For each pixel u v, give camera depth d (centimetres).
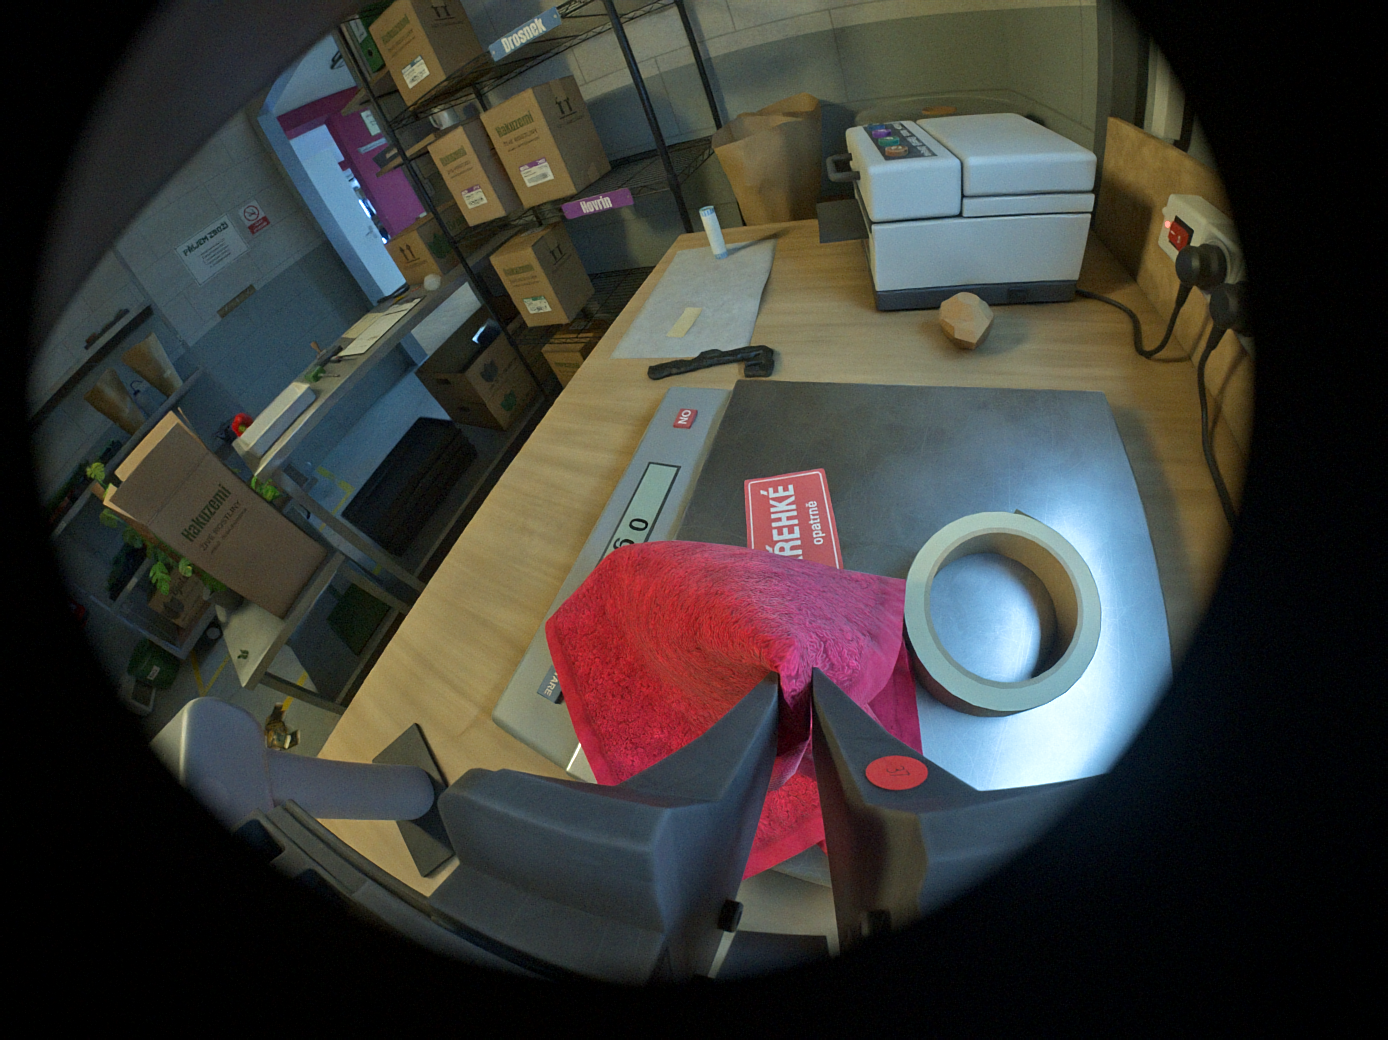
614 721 18.3
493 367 159.5
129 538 70.8
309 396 99.9
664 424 36.9
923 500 22.0
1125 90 25.5
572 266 143.5
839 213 46.4
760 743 6.3
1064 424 20.7
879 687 9.1
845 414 29.2
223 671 130.8
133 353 123.3
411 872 15.0
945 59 72.6
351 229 362.3
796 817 11.3
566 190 105.1
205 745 8.5
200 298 180.7
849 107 92.4
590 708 19.2
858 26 76.9
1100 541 14.9
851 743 5.3
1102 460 17.7
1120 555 13.7
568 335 162.4
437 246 140.8
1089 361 26.6
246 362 209.3
